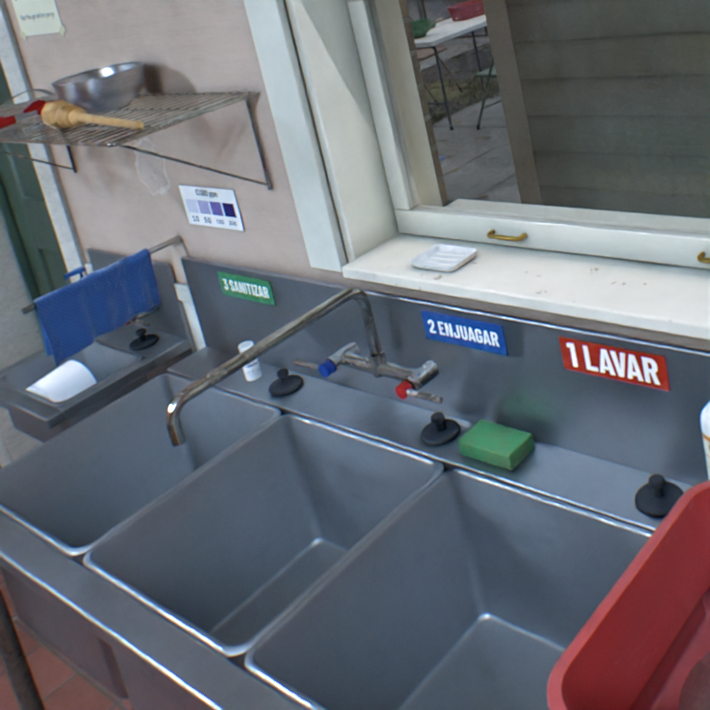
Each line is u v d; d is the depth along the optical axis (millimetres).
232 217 1925
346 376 1810
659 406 1334
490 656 1464
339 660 1309
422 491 1448
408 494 1587
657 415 1341
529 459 1473
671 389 1310
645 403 1349
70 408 1974
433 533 1458
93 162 2247
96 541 1491
